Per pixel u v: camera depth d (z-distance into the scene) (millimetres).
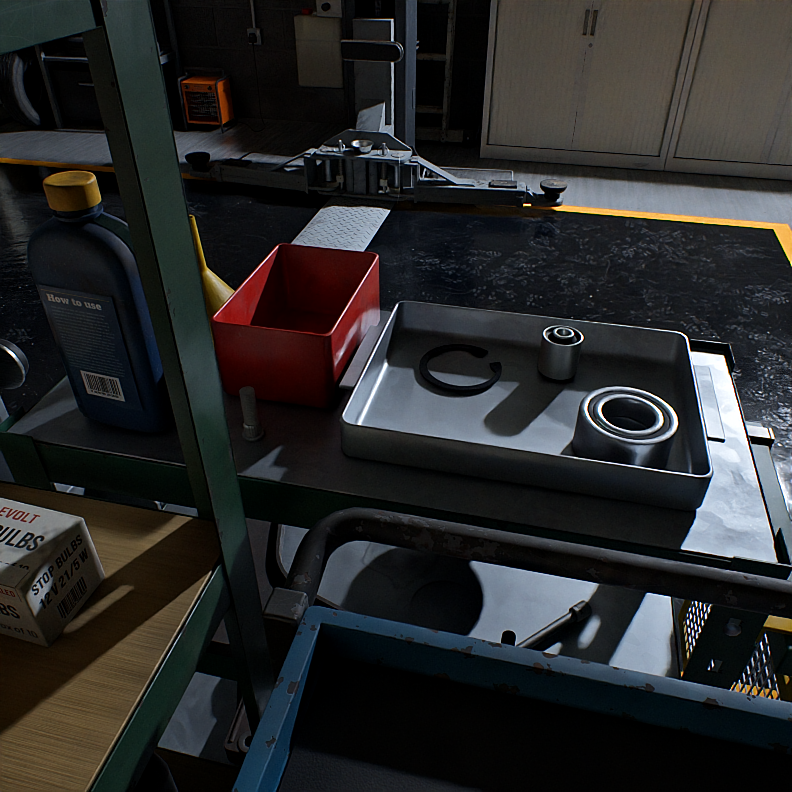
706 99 3512
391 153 3267
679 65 3462
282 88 4457
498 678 388
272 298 684
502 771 356
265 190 3514
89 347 519
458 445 504
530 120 3766
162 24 4399
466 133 4053
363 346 610
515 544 430
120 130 332
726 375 631
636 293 2621
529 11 3468
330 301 710
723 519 487
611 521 486
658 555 469
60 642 408
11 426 574
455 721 378
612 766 358
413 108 3528
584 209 3306
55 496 506
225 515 449
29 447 559
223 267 2800
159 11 4357
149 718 389
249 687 619
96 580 437
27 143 4162
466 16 3976
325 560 439
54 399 602
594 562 420
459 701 387
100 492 1426
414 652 392
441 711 382
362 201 3337
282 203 3369
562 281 2701
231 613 555
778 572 451
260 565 727
